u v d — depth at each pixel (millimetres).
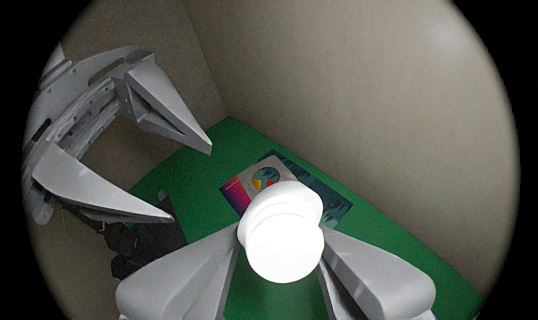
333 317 54
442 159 268
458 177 241
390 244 391
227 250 76
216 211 599
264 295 388
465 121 175
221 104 1291
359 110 413
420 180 356
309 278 396
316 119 586
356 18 236
